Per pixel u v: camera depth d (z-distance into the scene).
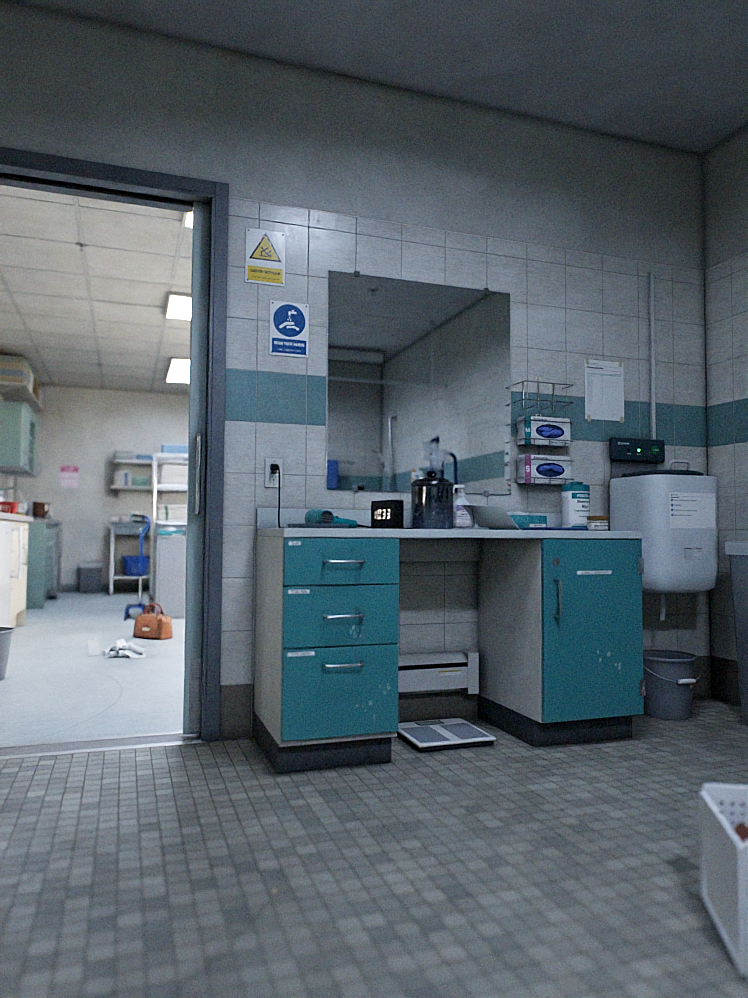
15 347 7.559
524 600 2.757
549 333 3.300
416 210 3.114
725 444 3.461
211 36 2.799
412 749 2.634
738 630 3.037
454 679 2.997
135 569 9.558
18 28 2.626
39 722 2.971
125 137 2.731
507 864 1.721
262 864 1.712
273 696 2.432
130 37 2.754
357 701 2.386
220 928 1.434
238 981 1.265
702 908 1.524
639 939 1.405
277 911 1.500
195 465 2.812
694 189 3.621
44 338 7.199
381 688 2.415
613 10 2.646
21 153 2.595
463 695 3.079
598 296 3.398
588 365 3.360
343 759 2.434
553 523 3.244
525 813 2.036
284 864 1.713
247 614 2.797
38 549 7.350
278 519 2.689
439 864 1.719
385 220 3.064
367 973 1.291
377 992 1.238
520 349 3.247
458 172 3.189
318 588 2.360
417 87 3.111
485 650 3.043
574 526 3.012
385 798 2.145
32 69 2.635
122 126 2.729
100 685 3.694
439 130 3.167
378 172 3.064
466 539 3.084
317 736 2.337
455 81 3.068
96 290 5.756
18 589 5.582
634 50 2.864
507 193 3.266
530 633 2.711
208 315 2.834
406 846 1.816
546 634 2.630
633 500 3.135
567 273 3.347
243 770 2.389
